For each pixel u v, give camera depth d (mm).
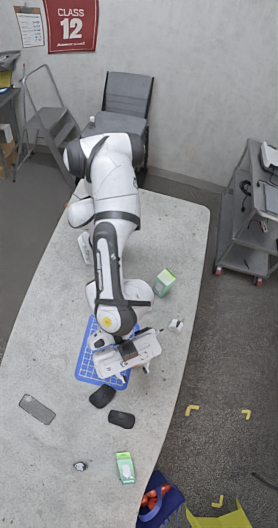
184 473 1337
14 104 2109
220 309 1994
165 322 1167
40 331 1096
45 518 670
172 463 1389
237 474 1311
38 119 1742
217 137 2030
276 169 1524
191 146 2194
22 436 843
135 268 1279
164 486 1122
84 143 647
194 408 1623
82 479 769
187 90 1721
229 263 1985
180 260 1320
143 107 1854
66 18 1195
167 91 1777
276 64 1181
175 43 1334
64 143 2506
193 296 1236
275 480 1282
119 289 585
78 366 1040
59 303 1166
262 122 1738
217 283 2097
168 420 958
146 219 1419
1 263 2017
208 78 1562
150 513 831
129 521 688
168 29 1216
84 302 1179
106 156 593
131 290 648
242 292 2076
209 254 2218
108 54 1543
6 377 975
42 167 2544
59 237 1324
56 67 1695
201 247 1366
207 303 2011
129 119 1847
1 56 1484
